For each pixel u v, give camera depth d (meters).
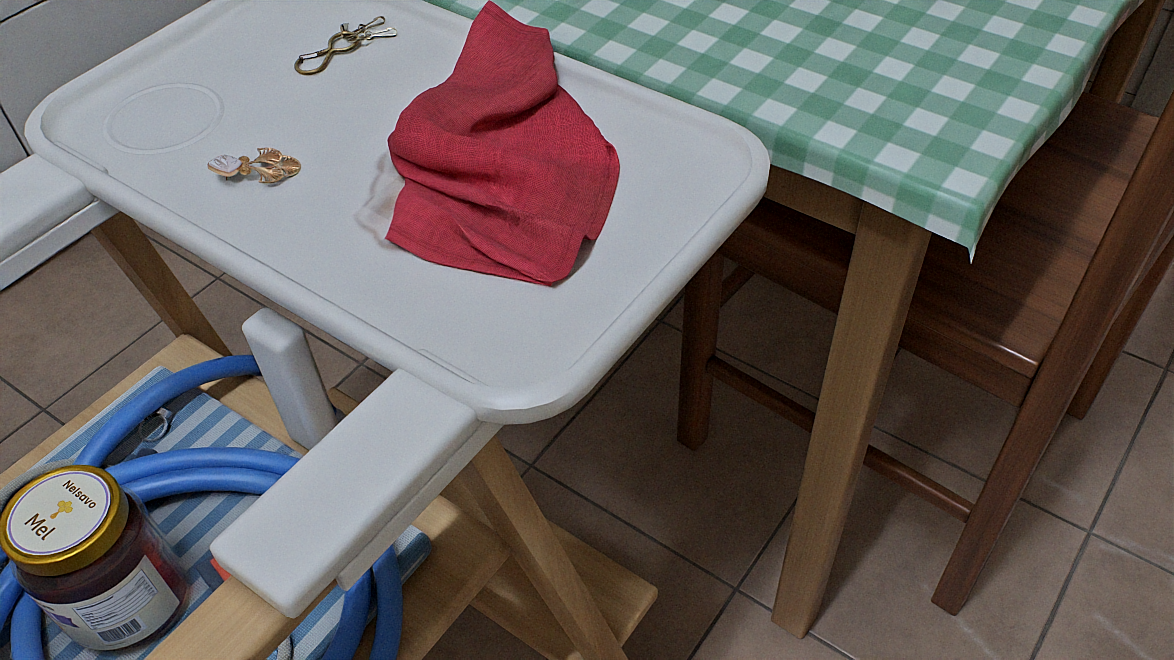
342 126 0.714
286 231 0.644
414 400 0.543
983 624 1.244
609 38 0.772
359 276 0.615
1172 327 1.544
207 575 0.653
